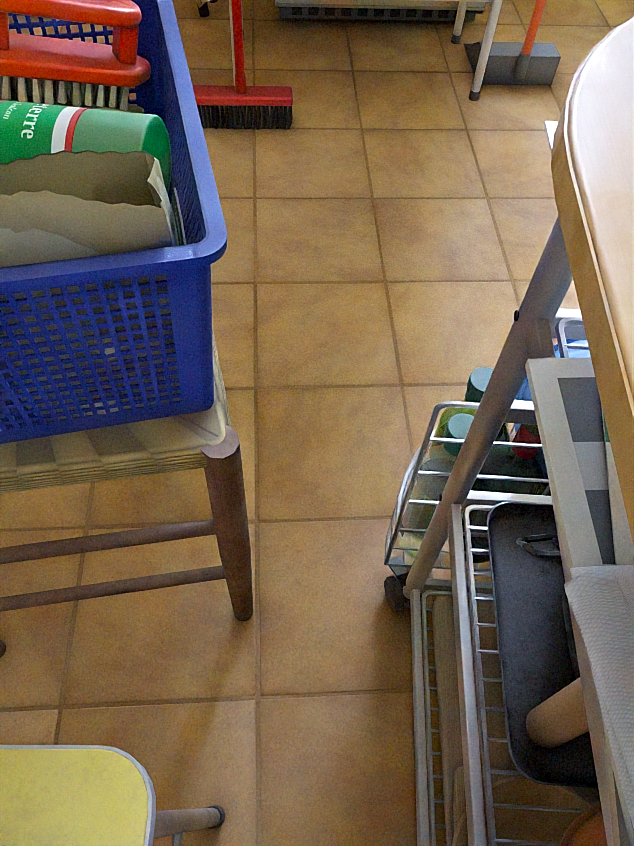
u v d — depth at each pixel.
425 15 1.919
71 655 0.932
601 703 0.282
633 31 0.399
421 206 1.496
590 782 0.537
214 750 0.874
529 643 0.606
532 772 0.545
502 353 0.512
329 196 1.501
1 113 0.469
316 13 1.898
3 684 0.907
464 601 0.635
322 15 1.905
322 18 1.912
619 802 0.281
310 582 1.005
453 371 1.240
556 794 0.678
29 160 0.425
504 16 1.994
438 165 1.581
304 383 1.210
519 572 0.643
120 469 0.585
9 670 0.917
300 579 1.007
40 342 0.487
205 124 1.610
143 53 0.685
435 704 0.917
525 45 1.684
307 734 0.889
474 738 0.569
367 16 1.914
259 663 0.938
